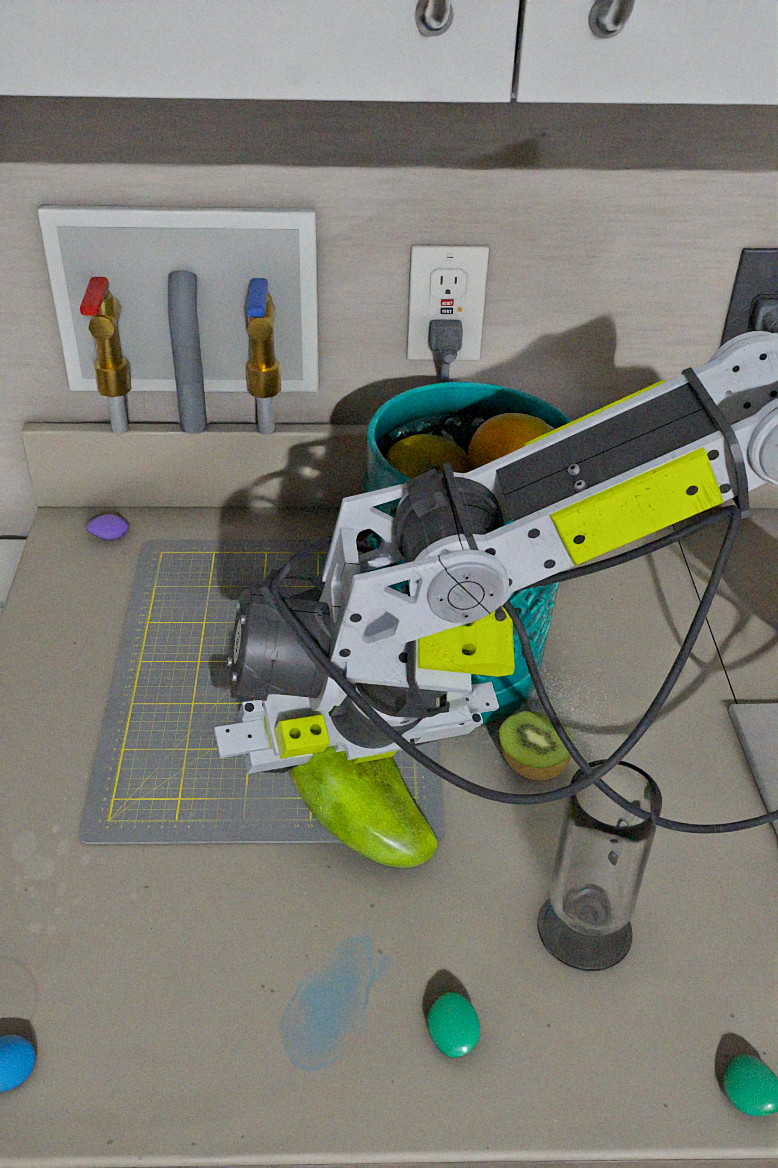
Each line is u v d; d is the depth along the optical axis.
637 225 1.029
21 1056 0.707
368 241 1.033
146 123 0.962
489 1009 0.753
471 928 0.799
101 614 1.039
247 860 0.838
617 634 1.032
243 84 0.637
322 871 0.832
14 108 0.952
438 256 1.037
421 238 1.032
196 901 0.811
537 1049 0.733
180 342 1.041
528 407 0.903
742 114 0.969
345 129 0.969
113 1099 0.703
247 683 0.653
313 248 1.023
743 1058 0.713
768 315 1.054
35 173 0.987
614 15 0.587
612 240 1.037
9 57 0.625
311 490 1.153
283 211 1.003
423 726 0.784
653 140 0.981
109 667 0.988
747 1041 0.740
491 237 1.033
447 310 1.069
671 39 0.627
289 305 1.057
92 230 1.007
